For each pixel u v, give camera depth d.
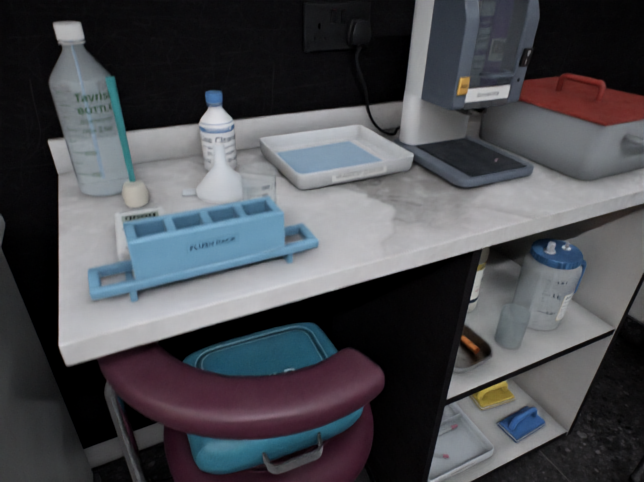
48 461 0.737
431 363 0.886
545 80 1.022
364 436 0.775
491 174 0.796
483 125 0.996
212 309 0.516
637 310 1.726
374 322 1.069
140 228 0.518
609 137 0.778
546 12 1.126
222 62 0.851
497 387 1.355
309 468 0.715
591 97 0.894
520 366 0.981
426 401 0.934
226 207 0.553
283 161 0.800
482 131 1.003
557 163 0.854
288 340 0.849
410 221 0.687
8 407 0.609
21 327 0.760
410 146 0.912
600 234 1.074
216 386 0.523
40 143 0.787
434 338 0.858
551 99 0.878
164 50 0.800
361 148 0.938
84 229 0.649
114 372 0.547
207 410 0.499
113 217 0.681
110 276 0.554
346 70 0.967
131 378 0.535
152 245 0.490
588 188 0.800
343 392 0.524
